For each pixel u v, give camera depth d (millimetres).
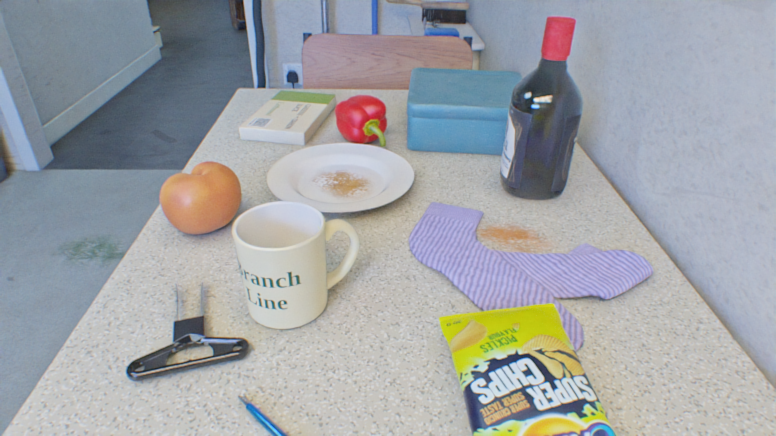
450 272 547
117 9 3223
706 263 554
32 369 1372
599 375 445
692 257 578
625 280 533
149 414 404
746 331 494
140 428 394
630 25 718
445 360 456
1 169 2213
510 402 379
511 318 448
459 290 537
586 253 587
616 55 759
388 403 417
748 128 491
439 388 431
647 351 470
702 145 560
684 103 593
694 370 452
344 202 674
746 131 494
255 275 449
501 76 912
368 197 686
